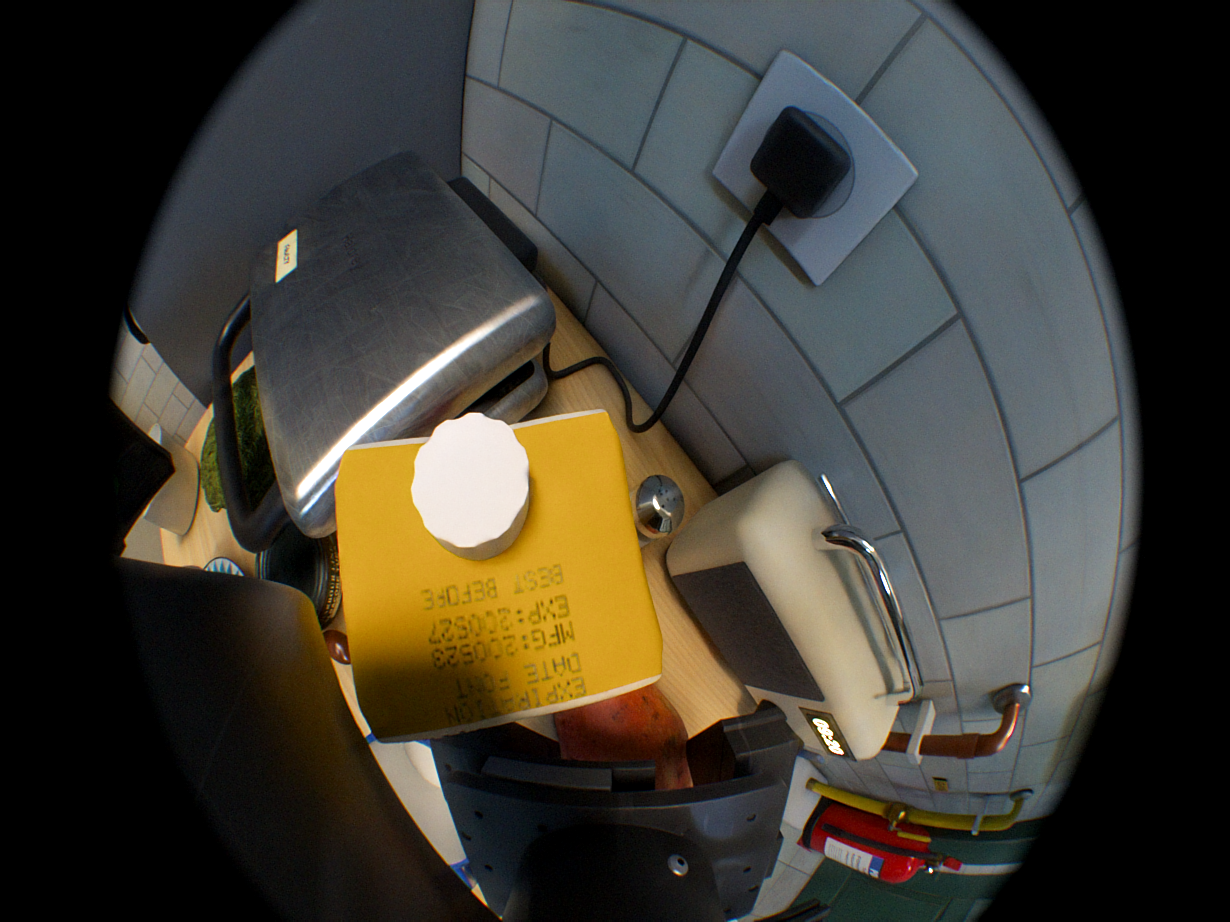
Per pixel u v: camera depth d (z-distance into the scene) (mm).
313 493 103
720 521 188
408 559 50
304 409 107
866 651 152
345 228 137
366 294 133
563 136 192
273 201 113
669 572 248
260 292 102
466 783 63
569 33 120
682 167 157
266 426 98
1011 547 97
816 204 100
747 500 173
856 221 103
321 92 76
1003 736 80
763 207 119
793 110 77
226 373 101
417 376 134
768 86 87
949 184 58
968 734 126
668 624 257
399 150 209
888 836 301
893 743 208
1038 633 73
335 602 163
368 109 138
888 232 99
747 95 103
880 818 371
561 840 56
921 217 80
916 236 88
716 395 252
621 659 58
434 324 143
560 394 284
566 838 57
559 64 144
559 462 65
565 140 194
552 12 108
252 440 135
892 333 126
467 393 157
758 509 160
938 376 113
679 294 222
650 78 125
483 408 206
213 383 89
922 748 170
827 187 91
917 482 151
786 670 170
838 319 148
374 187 154
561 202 241
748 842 59
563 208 244
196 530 105
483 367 156
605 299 280
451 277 154
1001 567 107
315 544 156
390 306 137
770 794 61
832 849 403
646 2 83
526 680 53
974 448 108
